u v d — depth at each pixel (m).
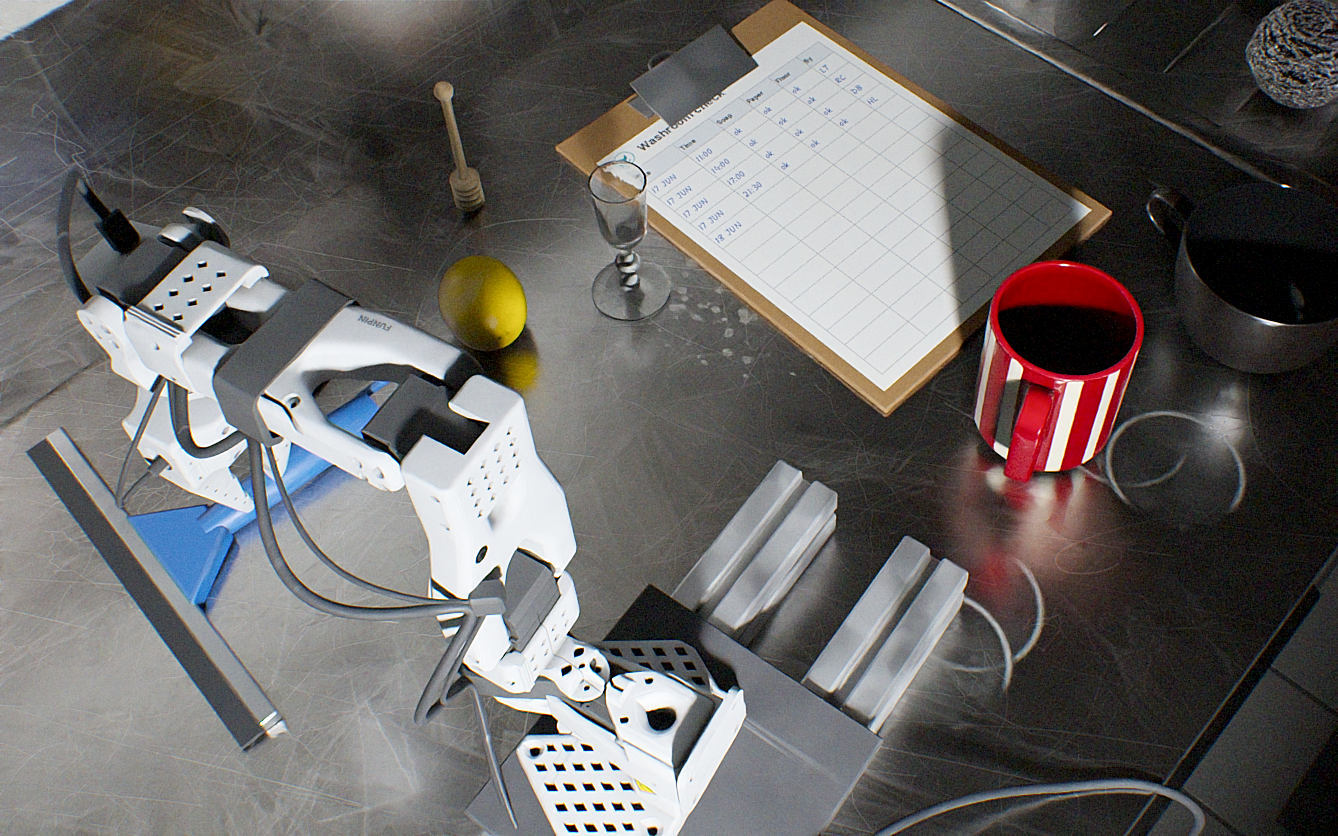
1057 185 0.982
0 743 0.760
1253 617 0.786
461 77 1.029
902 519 0.829
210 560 0.809
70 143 0.810
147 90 0.830
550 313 0.929
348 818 0.730
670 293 0.937
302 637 0.793
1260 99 1.054
